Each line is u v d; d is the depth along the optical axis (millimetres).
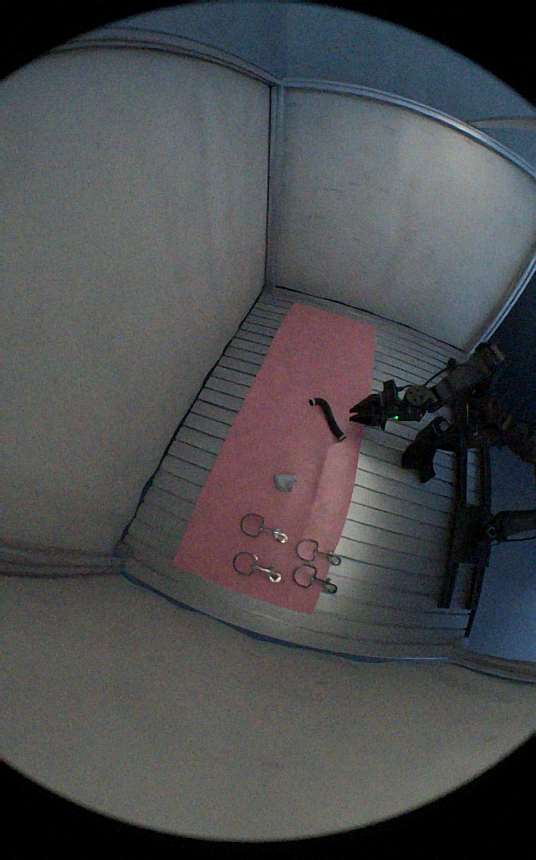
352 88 261
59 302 270
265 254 996
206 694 202
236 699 210
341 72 291
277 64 286
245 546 620
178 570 585
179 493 689
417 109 236
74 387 352
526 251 439
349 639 483
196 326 697
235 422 798
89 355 366
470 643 825
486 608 931
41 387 291
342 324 1030
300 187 711
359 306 1087
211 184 451
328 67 281
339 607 531
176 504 674
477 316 813
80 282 289
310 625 512
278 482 693
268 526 645
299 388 860
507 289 622
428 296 875
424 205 568
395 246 772
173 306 545
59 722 53
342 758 85
